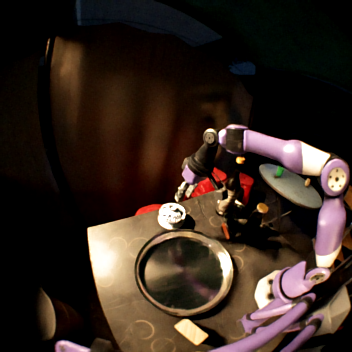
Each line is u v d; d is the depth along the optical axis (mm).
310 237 1063
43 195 723
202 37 1033
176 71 803
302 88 779
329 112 576
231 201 496
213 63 896
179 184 1468
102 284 259
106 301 216
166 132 1067
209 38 1027
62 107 550
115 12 436
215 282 299
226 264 338
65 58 369
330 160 92
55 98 490
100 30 363
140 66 678
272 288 208
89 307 498
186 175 326
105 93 677
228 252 396
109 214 1174
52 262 697
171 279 309
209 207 606
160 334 157
